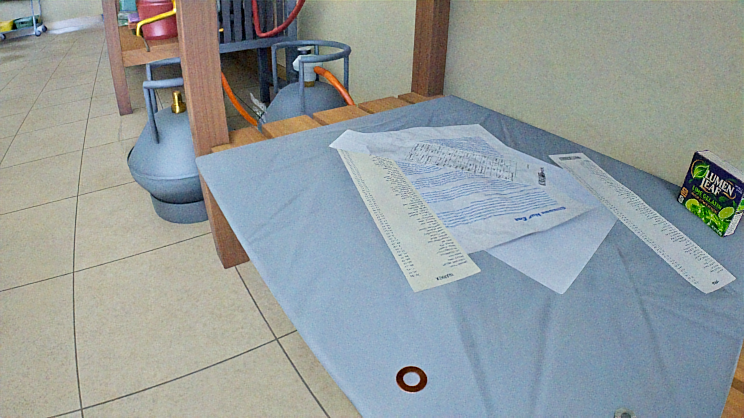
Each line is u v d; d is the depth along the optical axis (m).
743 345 0.204
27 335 0.402
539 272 0.304
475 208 0.391
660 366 0.199
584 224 0.364
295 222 0.368
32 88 1.562
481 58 0.725
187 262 0.623
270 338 0.494
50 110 1.282
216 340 0.478
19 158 0.902
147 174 0.655
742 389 0.175
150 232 0.687
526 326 0.251
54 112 1.263
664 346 0.214
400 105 0.727
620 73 0.507
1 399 0.292
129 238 0.661
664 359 0.204
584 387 0.196
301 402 0.403
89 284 0.532
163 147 0.667
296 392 0.416
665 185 0.434
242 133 0.587
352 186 0.435
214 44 0.492
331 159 0.494
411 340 0.244
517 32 0.645
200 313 0.521
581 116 0.576
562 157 0.511
